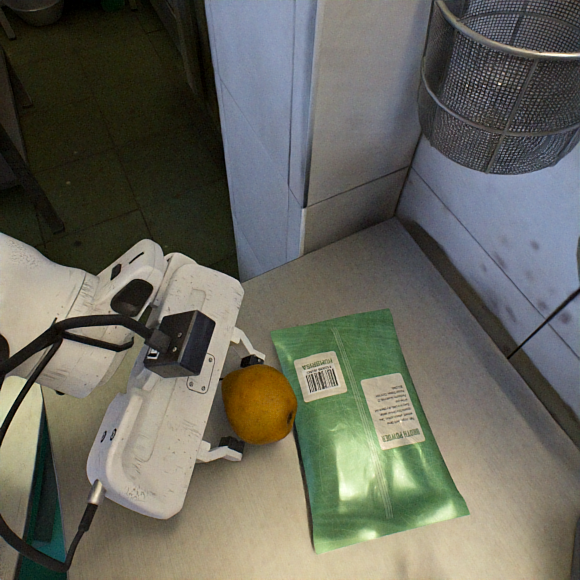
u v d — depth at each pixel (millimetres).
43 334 342
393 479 490
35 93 1960
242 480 516
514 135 341
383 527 477
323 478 490
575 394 559
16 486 730
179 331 372
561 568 485
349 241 687
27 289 362
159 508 377
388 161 655
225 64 739
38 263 380
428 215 694
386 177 685
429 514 486
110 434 383
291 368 555
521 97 314
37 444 761
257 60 602
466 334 609
